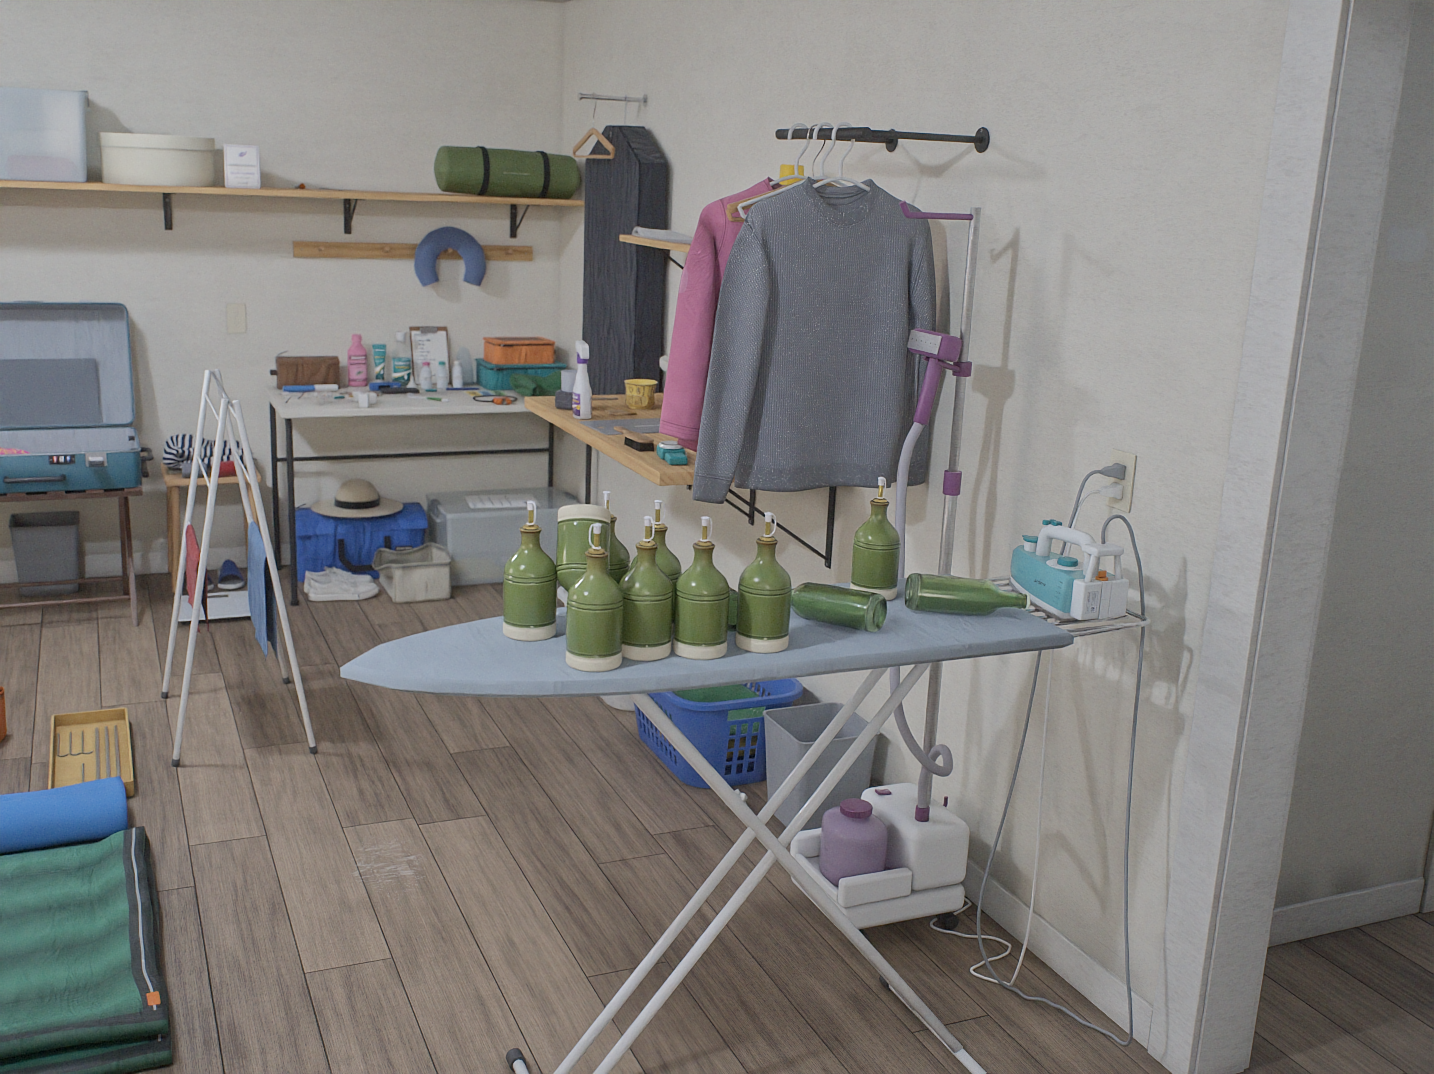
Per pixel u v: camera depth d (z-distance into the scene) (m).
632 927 3.135
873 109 3.528
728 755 3.947
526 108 5.735
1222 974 2.623
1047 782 3.035
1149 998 2.773
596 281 5.166
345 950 2.994
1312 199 2.265
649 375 4.882
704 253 3.206
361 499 5.583
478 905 3.199
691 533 4.788
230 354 5.513
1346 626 3.033
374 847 3.447
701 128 4.507
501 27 5.618
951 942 3.132
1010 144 3.019
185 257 5.364
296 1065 2.609
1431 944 3.214
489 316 5.883
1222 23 2.443
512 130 5.734
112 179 4.916
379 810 3.644
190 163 4.953
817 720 3.771
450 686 2.074
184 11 5.160
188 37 5.186
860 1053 2.719
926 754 3.175
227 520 5.663
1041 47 2.902
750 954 3.051
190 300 5.408
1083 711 2.908
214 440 5.557
